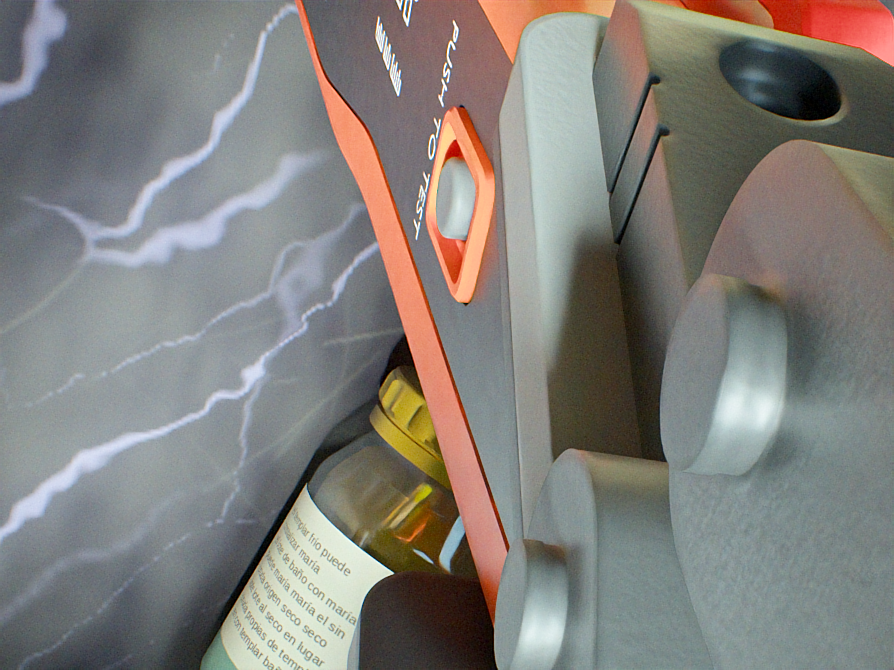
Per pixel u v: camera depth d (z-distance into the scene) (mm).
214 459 361
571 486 53
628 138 72
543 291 68
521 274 73
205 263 335
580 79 81
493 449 117
